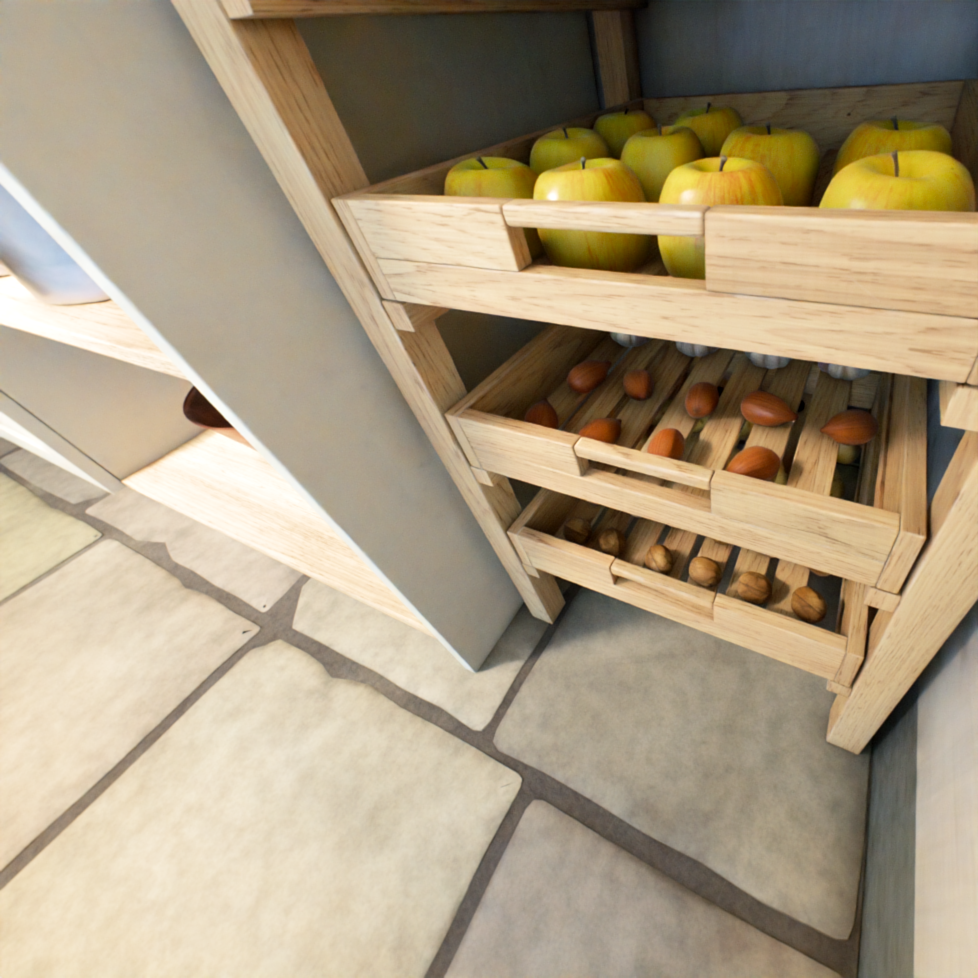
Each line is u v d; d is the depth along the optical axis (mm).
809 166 292
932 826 302
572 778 511
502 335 519
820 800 478
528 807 495
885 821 406
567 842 470
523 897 442
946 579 269
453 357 462
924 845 308
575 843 469
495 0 330
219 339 288
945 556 257
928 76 466
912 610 300
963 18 431
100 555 816
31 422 696
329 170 272
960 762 282
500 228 236
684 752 521
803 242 181
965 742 281
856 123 481
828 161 463
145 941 442
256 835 496
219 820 509
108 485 785
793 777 495
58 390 713
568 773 515
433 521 482
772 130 313
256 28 230
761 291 201
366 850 479
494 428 367
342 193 281
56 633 704
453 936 428
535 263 315
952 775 289
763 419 405
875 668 367
